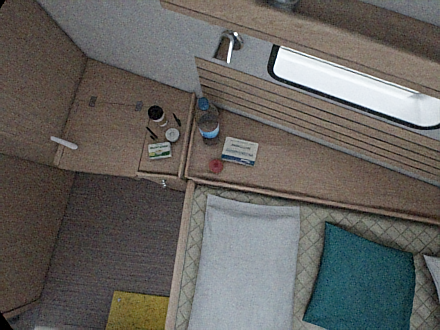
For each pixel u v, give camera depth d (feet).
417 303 2.712
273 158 3.193
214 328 2.211
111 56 3.090
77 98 3.194
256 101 2.777
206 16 1.211
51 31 2.697
